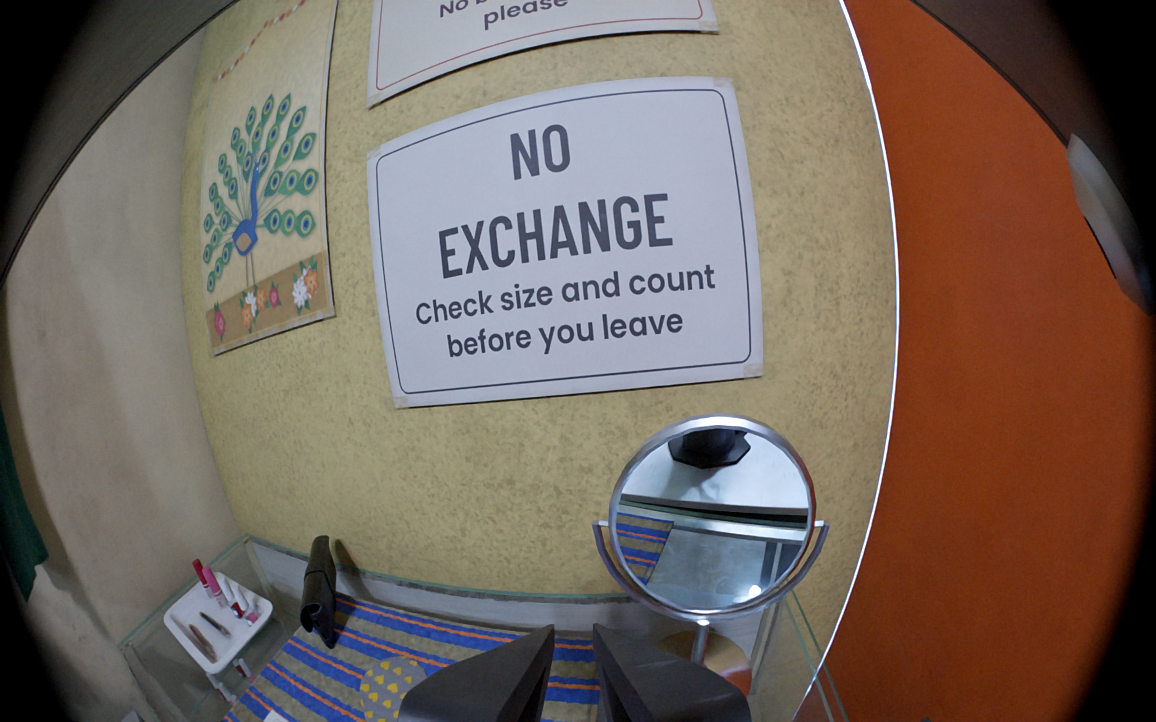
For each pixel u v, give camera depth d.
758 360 0.355
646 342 0.368
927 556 0.247
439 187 0.357
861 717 0.283
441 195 0.359
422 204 0.364
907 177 0.249
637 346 0.370
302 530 0.526
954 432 0.224
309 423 0.462
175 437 0.442
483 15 0.302
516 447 0.419
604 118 0.321
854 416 0.356
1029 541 0.101
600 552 0.293
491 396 0.402
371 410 0.437
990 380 0.171
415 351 0.403
